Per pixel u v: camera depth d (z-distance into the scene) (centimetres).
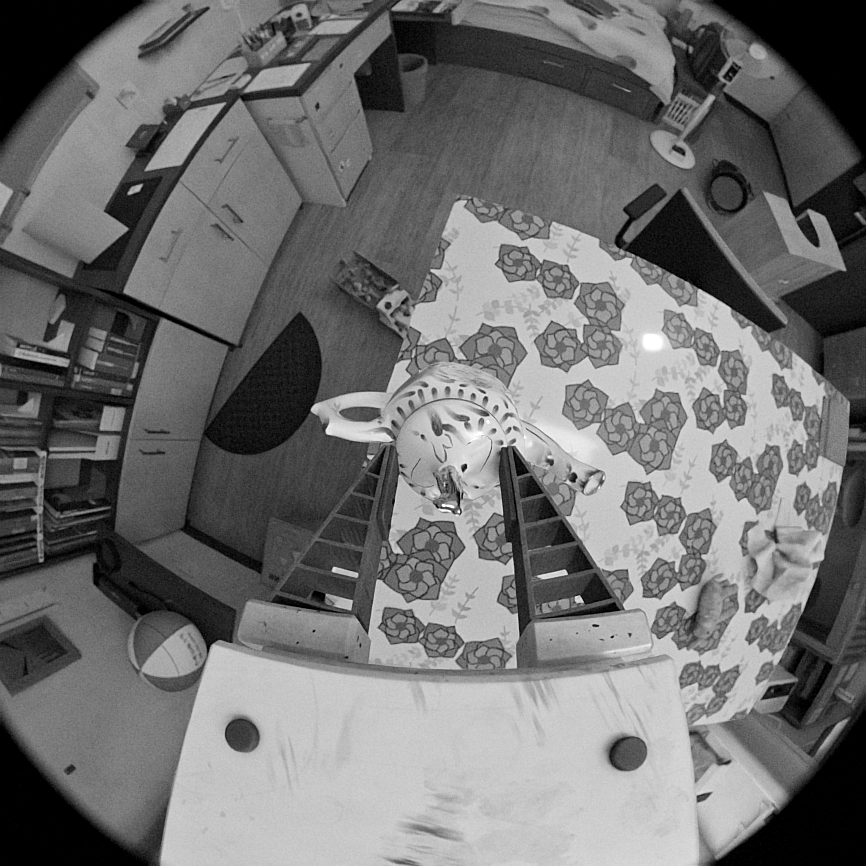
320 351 144.9
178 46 53.7
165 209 73.2
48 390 59.1
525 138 143.4
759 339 50.3
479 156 144.3
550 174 142.3
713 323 51.0
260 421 145.3
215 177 85.4
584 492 13.9
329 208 147.2
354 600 8.0
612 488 51.5
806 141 91.9
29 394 61.2
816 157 88.2
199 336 118.5
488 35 117.1
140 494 106.6
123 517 98.4
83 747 26.9
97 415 90.2
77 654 46.1
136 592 72.2
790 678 76.8
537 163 142.7
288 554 120.0
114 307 81.5
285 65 72.7
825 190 92.8
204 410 136.8
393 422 14.1
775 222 77.9
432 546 52.8
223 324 125.8
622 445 51.6
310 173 122.6
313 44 72.6
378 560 10.3
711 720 48.1
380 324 144.3
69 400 85.4
